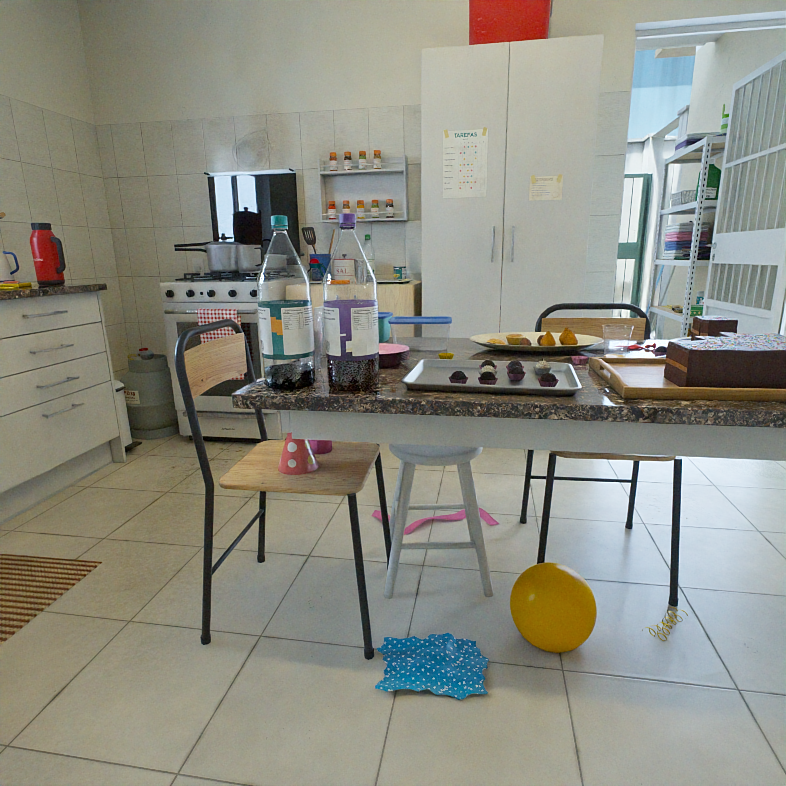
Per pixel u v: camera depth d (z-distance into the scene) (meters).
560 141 2.389
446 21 2.722
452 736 1.126
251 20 2.878
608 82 2.669
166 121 3.098
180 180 3.175
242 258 2.696
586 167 2.398
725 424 0.874
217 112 3.035
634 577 1.666
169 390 2.987
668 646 1.373
